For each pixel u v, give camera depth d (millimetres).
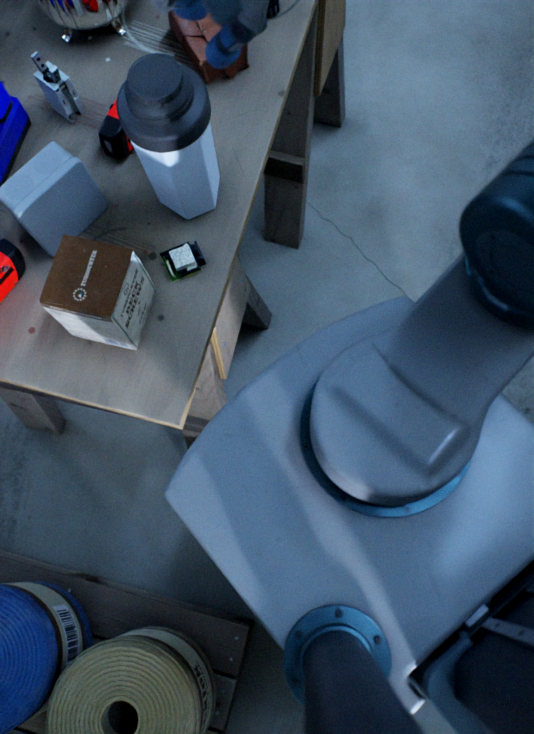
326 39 1167
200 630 1304
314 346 629
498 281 492
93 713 1051
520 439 594
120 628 1314
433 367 535
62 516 1501
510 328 540
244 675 1390
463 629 560
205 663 1241
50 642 1104
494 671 434
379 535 580
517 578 575
